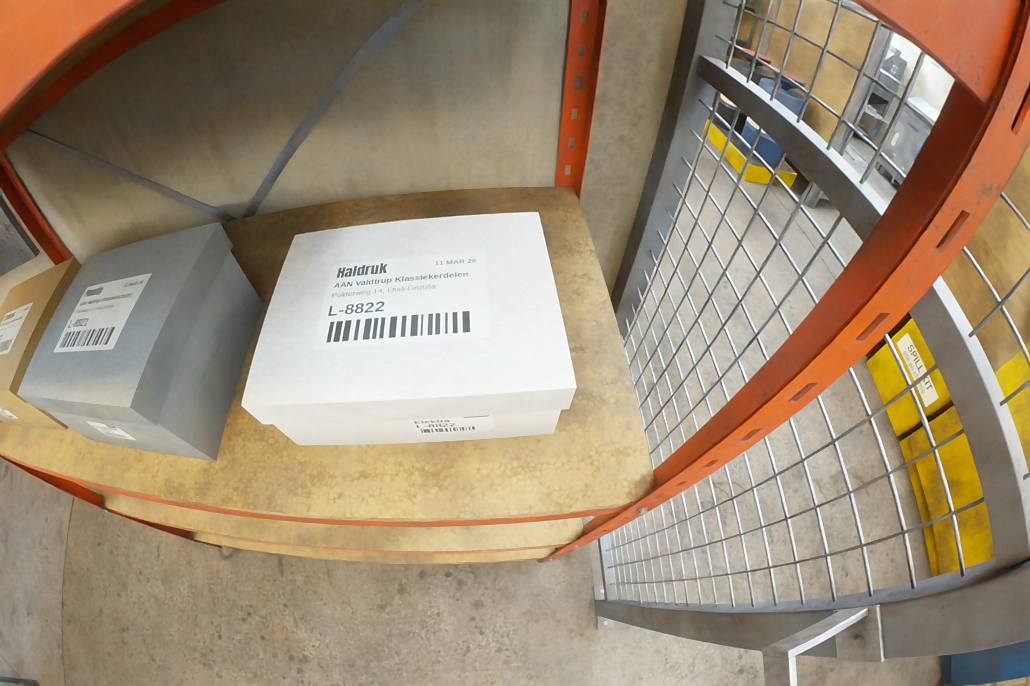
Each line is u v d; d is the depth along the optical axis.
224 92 0.398
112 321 0.279
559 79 0.461
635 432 0.379
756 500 0.385
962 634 0.075
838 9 0.158
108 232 0.535
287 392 0.286
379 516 0.332
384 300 0.337
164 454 0.348
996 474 0.093
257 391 0.285
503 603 1.034
